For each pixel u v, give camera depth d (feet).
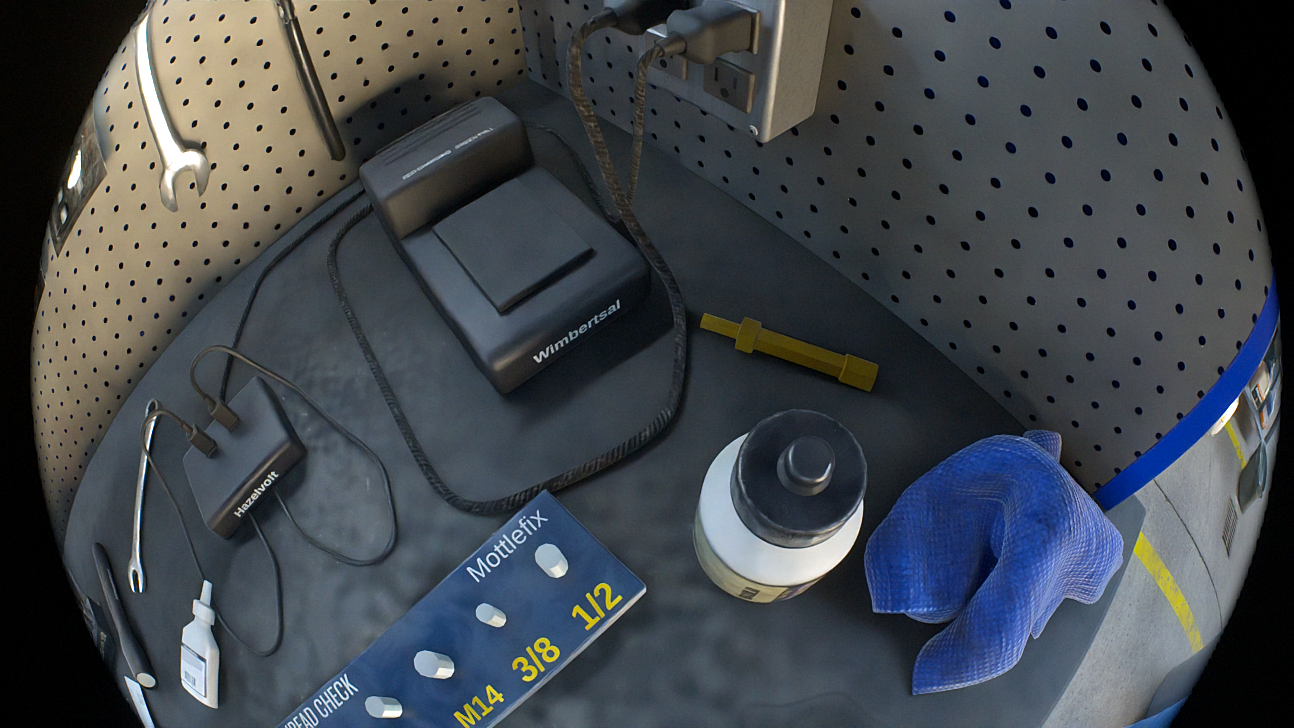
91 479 0.970
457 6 1.342
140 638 0.751
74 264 0.701
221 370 1.182
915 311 1.179
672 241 1.344
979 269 0.966
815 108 1.032
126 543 0.895
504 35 1.544
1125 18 0.373
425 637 0.855
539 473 1.063
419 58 1.386
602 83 1.486
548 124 1.596
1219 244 0.437
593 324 1.164
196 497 0.911
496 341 1.053
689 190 1.434
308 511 1.008
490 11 1.437
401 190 1.127
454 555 0.979
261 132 1.137
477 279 1.103
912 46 0.766
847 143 1.032
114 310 0.957
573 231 1.161
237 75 0.948
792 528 0.680
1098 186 0.639
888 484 1.040
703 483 0.853
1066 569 0.757
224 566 0.923
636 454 1.082
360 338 1.193
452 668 0.823
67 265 0.663
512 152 1.258
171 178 0.894
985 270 0.955
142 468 0.998
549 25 1.459
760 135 0.970
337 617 0.900
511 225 1.174
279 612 0.879
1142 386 0.745
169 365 1.193
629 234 1.357
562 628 0.875
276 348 1.212
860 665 0.867
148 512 0.959
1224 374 0.522
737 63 0.884
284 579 0.927
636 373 1.168
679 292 1.185
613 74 1.423
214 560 0.926
